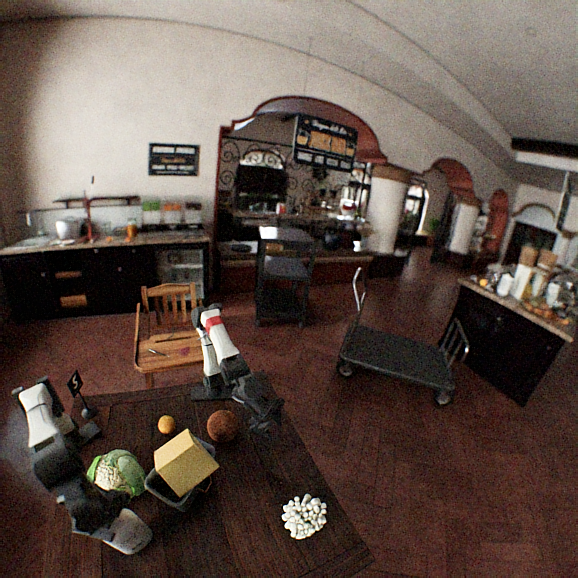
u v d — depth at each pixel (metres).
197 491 0.571
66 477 0.264
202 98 2.464
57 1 1.053
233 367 0.692
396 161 4.072
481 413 1.744
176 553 0.406
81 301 2.299
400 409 1.836
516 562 0.600
